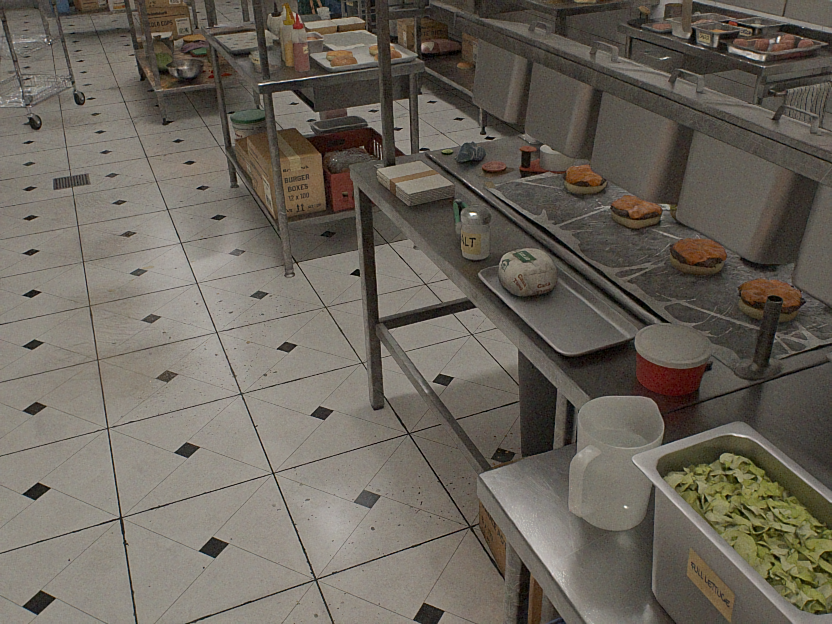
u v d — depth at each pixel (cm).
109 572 216.4
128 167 484.9
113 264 374.2
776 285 155.9
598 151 159.8
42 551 223.6
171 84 554.0
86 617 204.1
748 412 129.7
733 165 128.3
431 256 187.0
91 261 377.6
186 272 364.9
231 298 343.0
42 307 341.5
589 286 166.8
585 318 155.8
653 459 91.3
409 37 617.1
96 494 242.5
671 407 131.5
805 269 117.7
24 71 699.0
